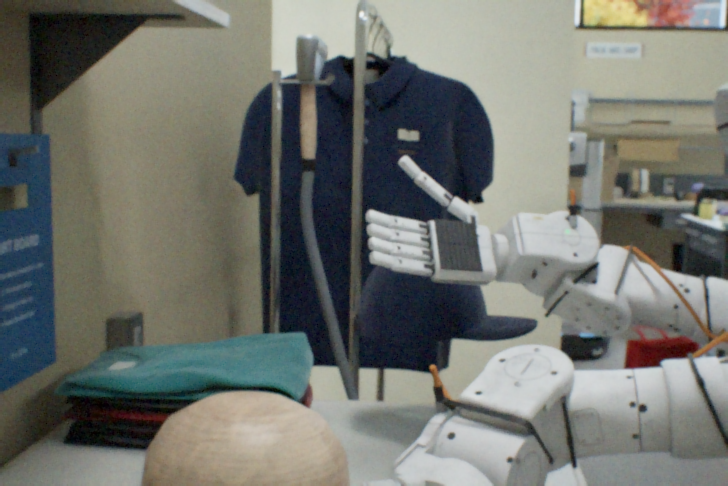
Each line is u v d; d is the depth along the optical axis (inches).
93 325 63.67
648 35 292.19
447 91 84.24
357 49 79.25
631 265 48.63
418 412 59.59
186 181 84.90
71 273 59.68
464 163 85.05
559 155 158.88
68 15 52.32
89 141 61.95
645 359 194.23
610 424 33.28
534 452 32.37
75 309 60.50
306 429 26.14
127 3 47.54
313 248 73.26
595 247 47.64
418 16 158.23
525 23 156.85
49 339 51.58
